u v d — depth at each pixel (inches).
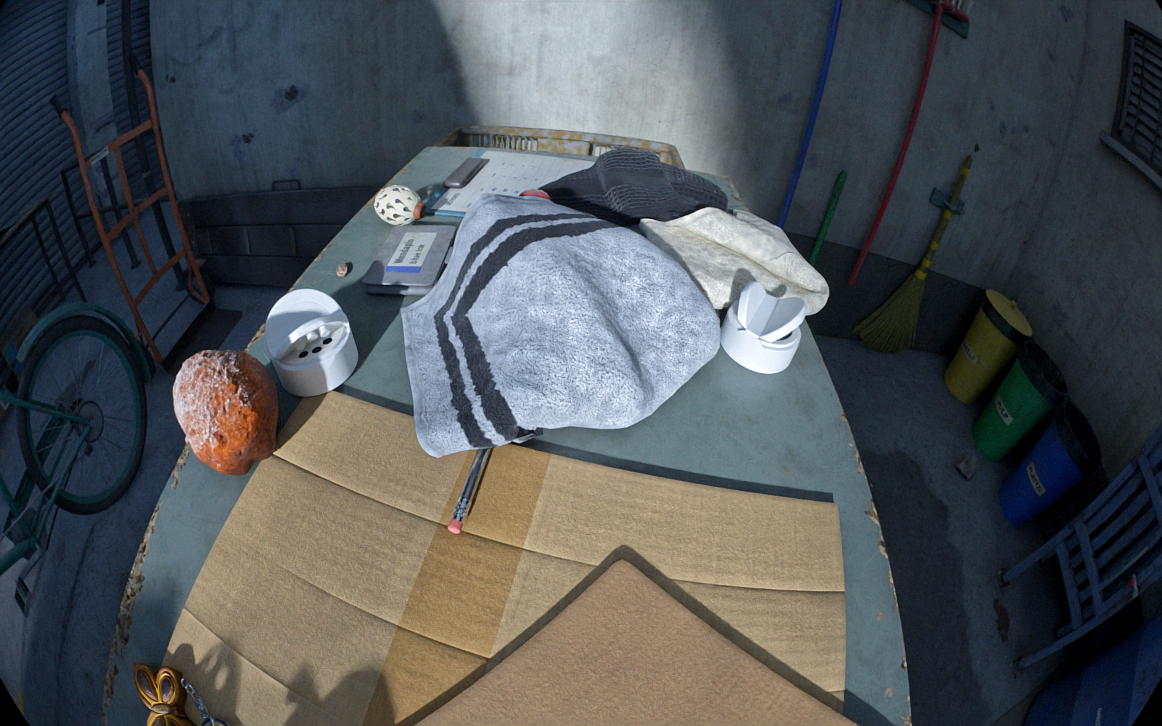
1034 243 44.87
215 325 53.69
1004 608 28.67
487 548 8.33
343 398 10.65
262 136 46.75
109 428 35.55
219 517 7.53
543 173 22.53
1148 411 17.02
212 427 6.94
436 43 40.45
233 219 53.33
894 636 6.81
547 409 9.71
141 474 33.08
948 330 61.95
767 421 11.68
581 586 7.92
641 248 12.81
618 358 10.37
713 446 10.94
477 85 44.20
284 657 5.60
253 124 45.27
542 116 46.74
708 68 41.23
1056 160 34.77
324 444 9.53
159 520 6.81
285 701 4.90
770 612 7.53
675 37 39.20
